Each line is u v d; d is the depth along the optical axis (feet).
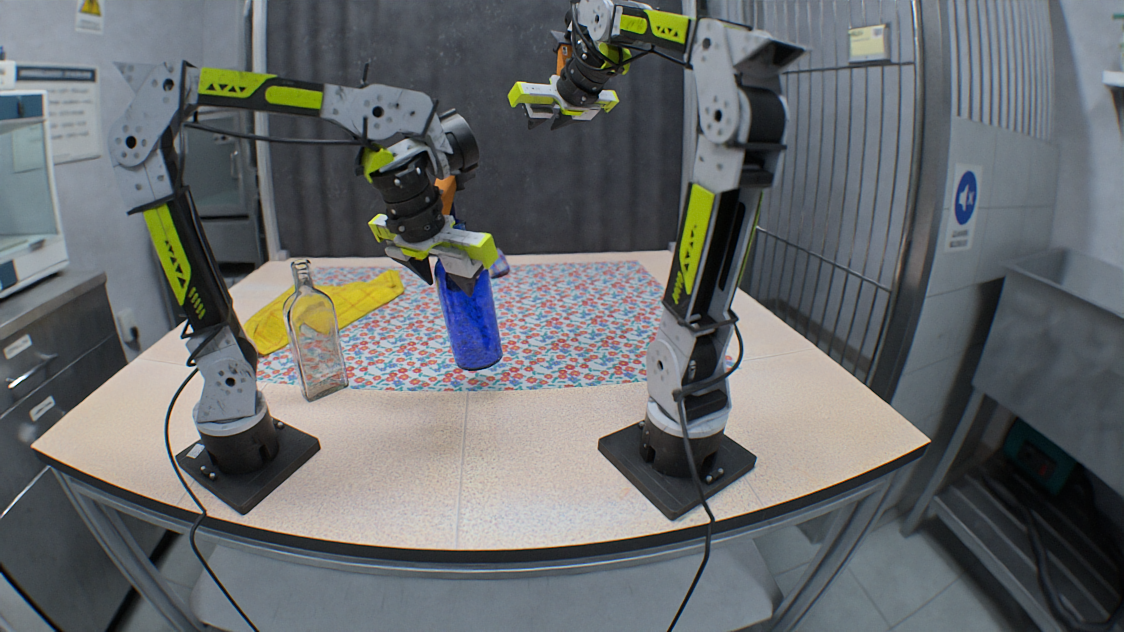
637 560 1.229
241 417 1.322
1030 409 1.478
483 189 4.026
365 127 1.339
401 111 1.385
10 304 1.710
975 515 1.804
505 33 3.717
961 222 2.109
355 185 3.956
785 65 1.016
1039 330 1.542
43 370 1.769
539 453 1.586
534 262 3.941
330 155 3.901
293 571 2.244
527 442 1.654
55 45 3.026
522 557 1.148
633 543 1.157
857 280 5.771
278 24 3.597
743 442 1.521
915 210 2.232
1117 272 1.284
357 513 1.245
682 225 1.282
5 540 0.936
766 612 1.791
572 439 1.662
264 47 3.566
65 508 1.584
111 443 1.290
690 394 1.430
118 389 1.678
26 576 0.952
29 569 1.009
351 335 2.551
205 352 1.221
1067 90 1.874
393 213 1.548
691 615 1.924
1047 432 1.249
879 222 5.287
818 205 6.804
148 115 1.007
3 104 1.669
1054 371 1.327
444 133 1.470
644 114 3.934
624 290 3.231
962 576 1.634
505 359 2.311
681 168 4.071
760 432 1.562
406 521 1.232
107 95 4.095
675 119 3.949
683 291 1.293
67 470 1.077
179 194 1.112
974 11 2.998
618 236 4.177
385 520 1.228
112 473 1.129
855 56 2.574
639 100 3.906
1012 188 2.109
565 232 4.150
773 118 1.025
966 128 1.957
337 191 3.994
